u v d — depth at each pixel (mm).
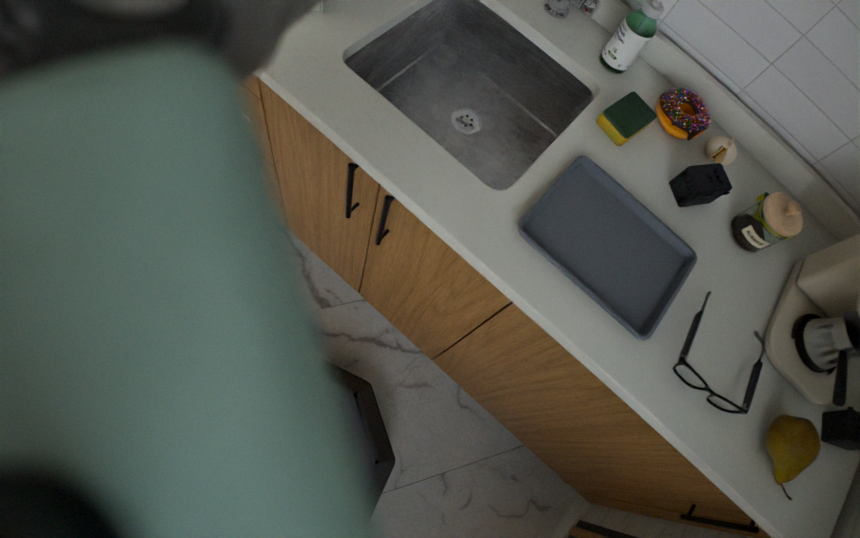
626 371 670
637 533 1114
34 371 97
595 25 894
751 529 703
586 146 787
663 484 905
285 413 108
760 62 756
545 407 1048
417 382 1504
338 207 1032
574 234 723
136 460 96
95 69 124
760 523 654
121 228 111
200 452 99
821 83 705
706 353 706
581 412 928
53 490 89
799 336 717
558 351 806
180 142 121
